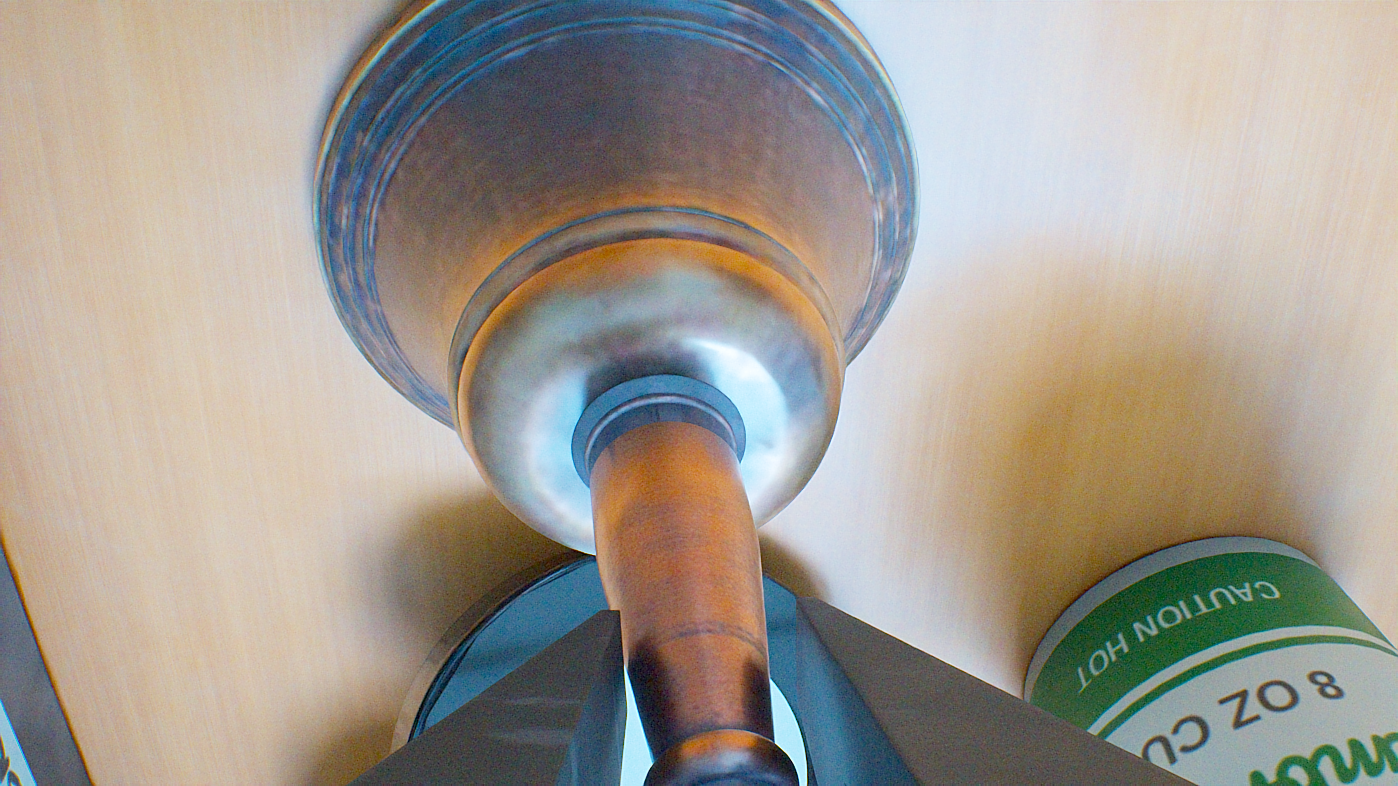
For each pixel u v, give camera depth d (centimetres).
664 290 14.8
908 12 18.9
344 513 22.1
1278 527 24.6
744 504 14.1
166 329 20.0
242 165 18.9
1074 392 22.5
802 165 17.2
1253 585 23.1
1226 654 21.8
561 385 15.0
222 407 20.8
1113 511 23.9
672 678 12.1
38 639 22.7
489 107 17.0
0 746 20.2
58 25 17.5
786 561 23.6
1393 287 22.2
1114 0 19.1
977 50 19.3
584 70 16.8
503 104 16.9
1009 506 23.6
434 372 17.7
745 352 15.1
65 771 23.1
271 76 18.3
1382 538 25.2
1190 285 21.7
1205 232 21.2
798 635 12.7
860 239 18.4
